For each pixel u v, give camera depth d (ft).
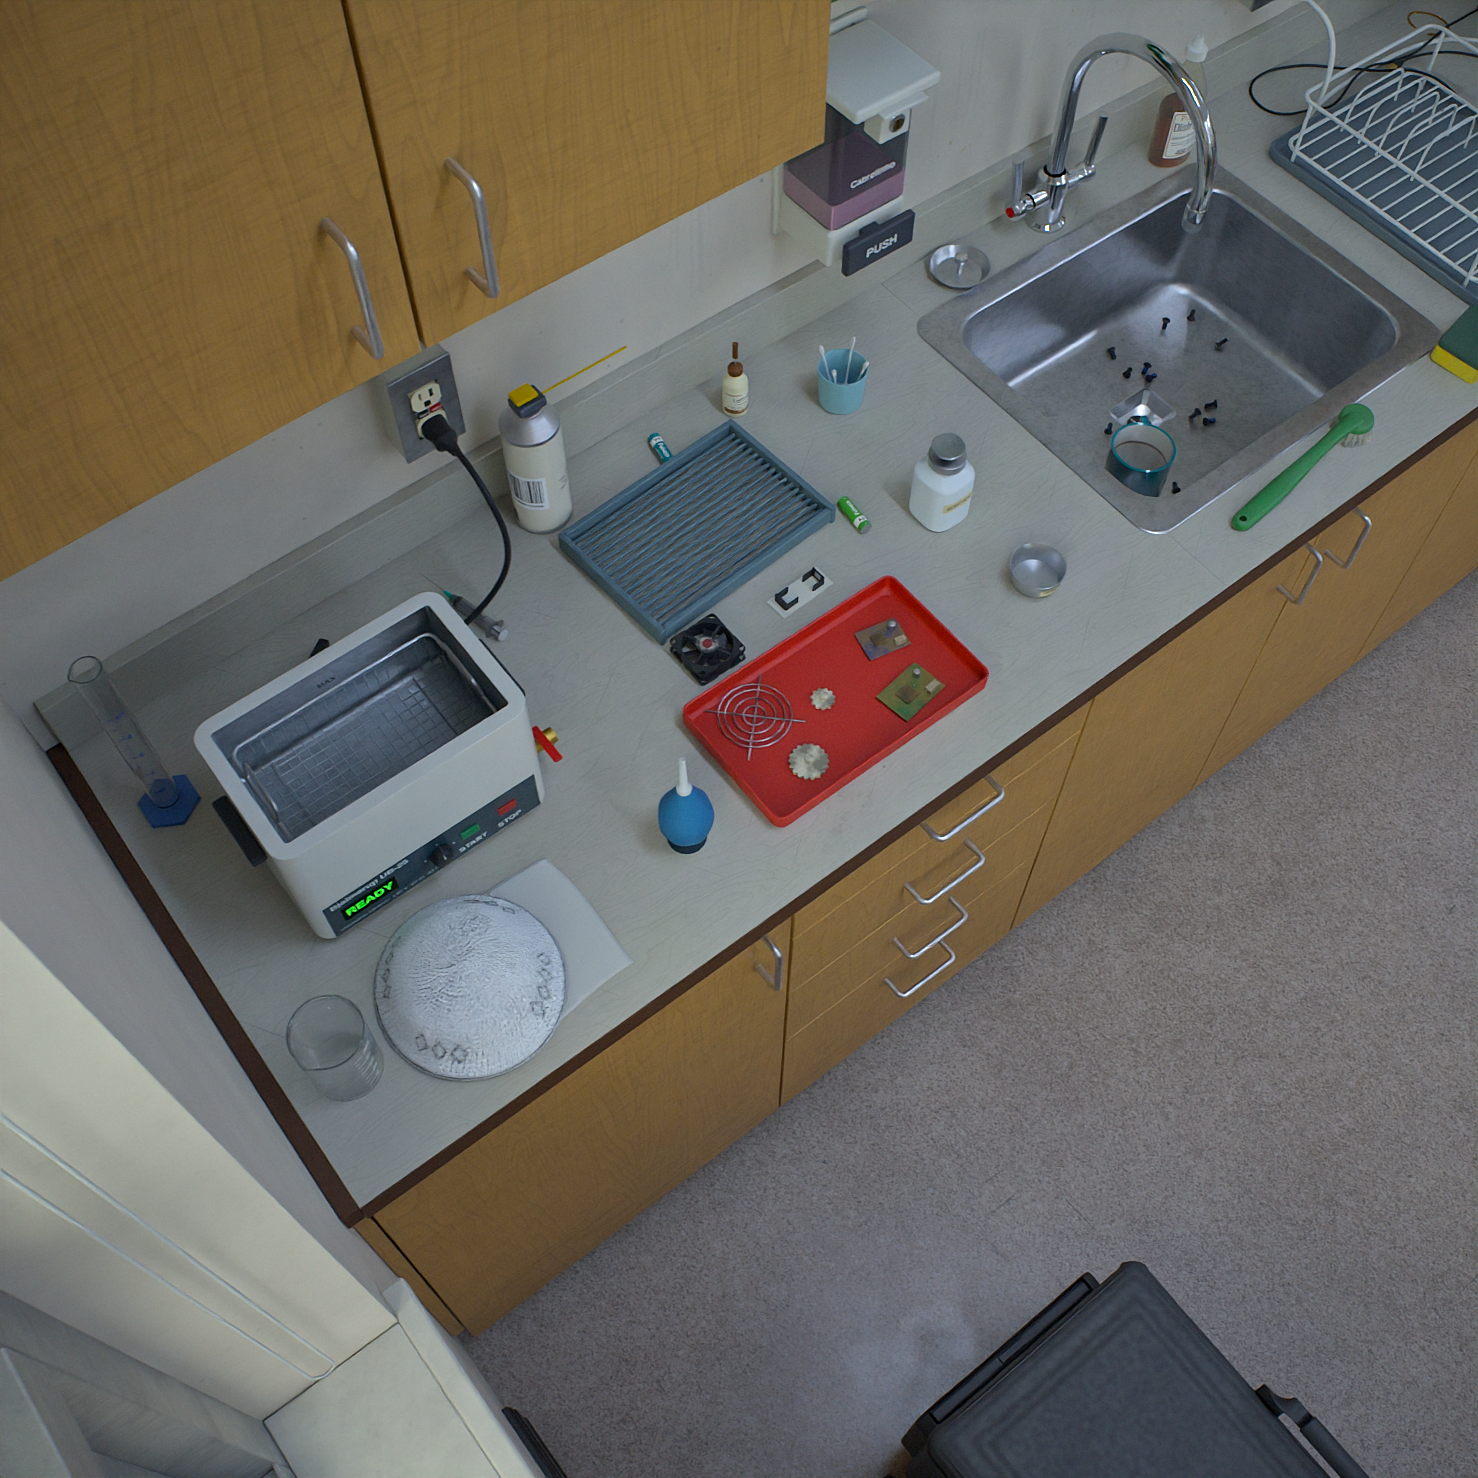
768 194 5.751
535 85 3.363
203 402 3.411
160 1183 2.709
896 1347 7.243
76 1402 2.774
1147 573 5.779
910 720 5.451
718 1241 7.486
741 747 5.397
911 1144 7.720
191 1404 3.402
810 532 5.812
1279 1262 7.427
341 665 4.887
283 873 4.598
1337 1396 7.119
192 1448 3.377
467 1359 6.774
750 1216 7.545
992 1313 7.318
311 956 5.024
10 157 2.713
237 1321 3.423
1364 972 8.164
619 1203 6.852
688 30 3.525
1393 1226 7.507
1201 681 6.846
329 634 5.641
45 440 3.208
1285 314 6.920
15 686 5.093
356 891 4.863
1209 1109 7.803
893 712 5.467
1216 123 7.061
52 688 5.212
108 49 2.686
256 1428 3.916
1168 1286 7.375
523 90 3.352
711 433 5.997
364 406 5.219
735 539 5.851
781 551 5.754
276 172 3.103
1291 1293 7.354
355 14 2.954
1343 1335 7.255
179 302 3.179
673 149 3.776
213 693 5.517
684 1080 6.145
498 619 5.672
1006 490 5.971
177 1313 3.173
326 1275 3.575
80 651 5.175
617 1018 4.924
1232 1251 7.454
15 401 3.091
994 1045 7.972
